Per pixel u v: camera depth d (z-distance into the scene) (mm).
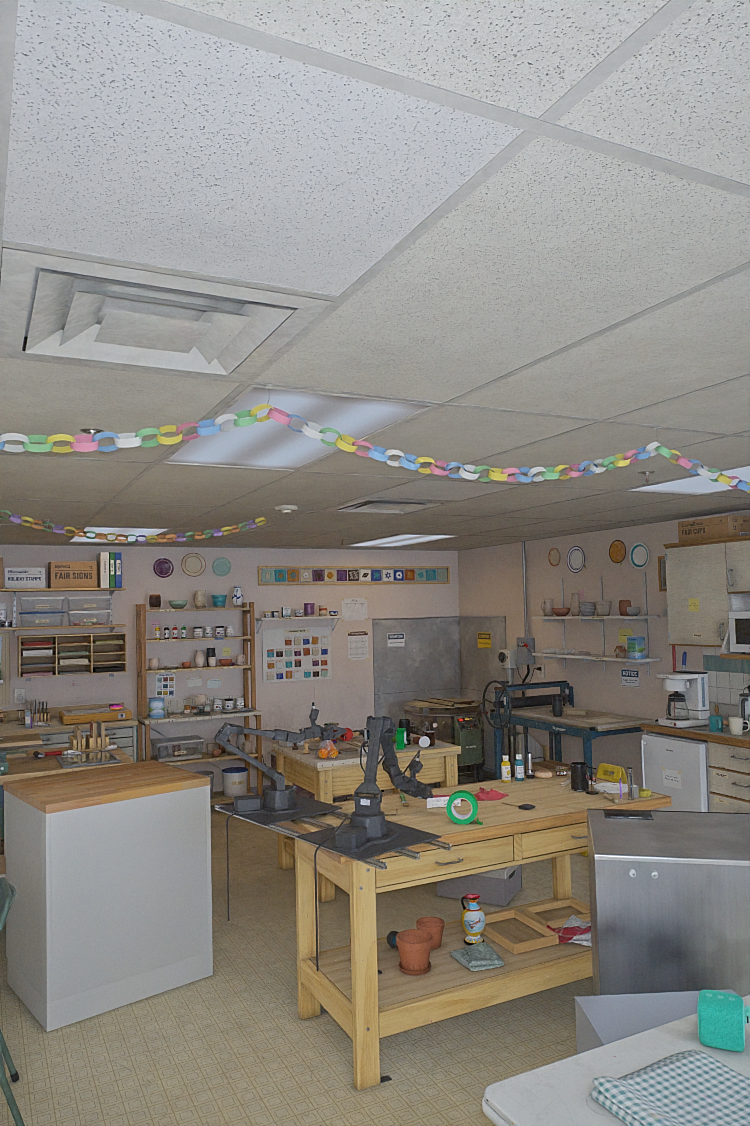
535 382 2164
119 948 3512
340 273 1434
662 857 2554
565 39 854
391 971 3231
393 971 3231
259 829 6306
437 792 3707
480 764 7439
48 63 872
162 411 2375
